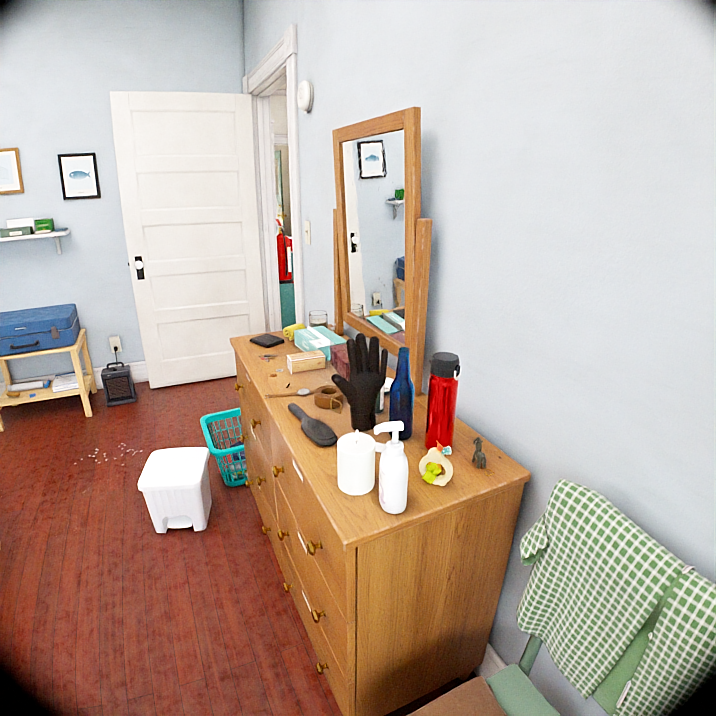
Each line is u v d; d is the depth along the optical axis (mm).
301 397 1262
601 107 676
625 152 654
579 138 727
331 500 847
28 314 2570
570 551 715
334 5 1503
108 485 2083
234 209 2959
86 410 2702
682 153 572
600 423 776
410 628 953
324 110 1725
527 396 941
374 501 845
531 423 940
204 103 2665
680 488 643
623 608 624
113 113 2471
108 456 2319
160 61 2637
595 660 676
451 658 1096
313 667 1270
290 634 1380
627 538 632
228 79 2857
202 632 1368
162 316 2989
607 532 659
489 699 759
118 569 1596
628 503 736
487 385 1058
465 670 1163
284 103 6029
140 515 1896
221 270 3056
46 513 1857
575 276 785
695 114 542
